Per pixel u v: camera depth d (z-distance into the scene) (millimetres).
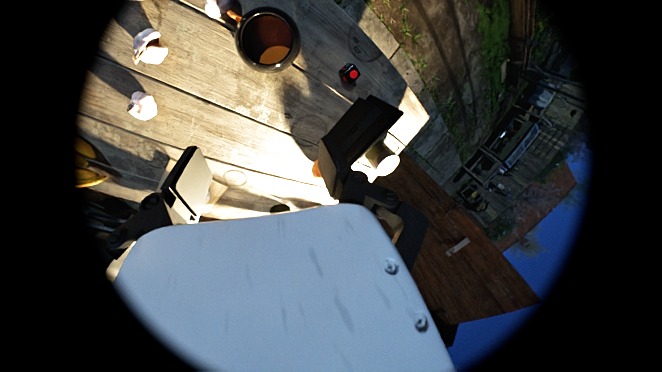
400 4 827
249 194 438
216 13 152
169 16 136
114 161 204
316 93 323
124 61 133
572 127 2483
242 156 351
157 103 201
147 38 120
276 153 383
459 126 2170
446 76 1401
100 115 148
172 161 270
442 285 1013
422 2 842
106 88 135
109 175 210
